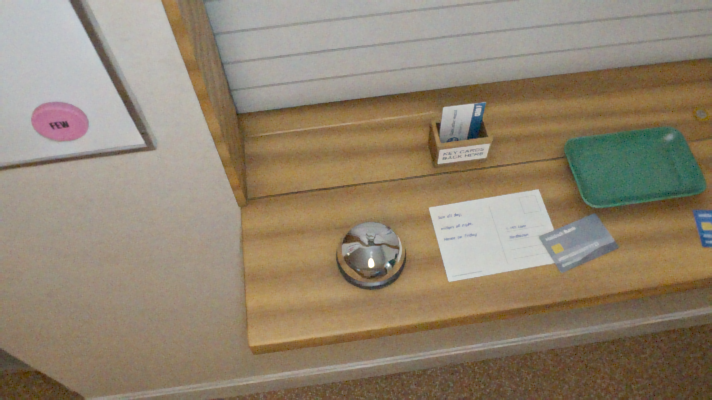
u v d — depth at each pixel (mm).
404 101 884
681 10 816
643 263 746
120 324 1117
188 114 650
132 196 767
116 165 708
